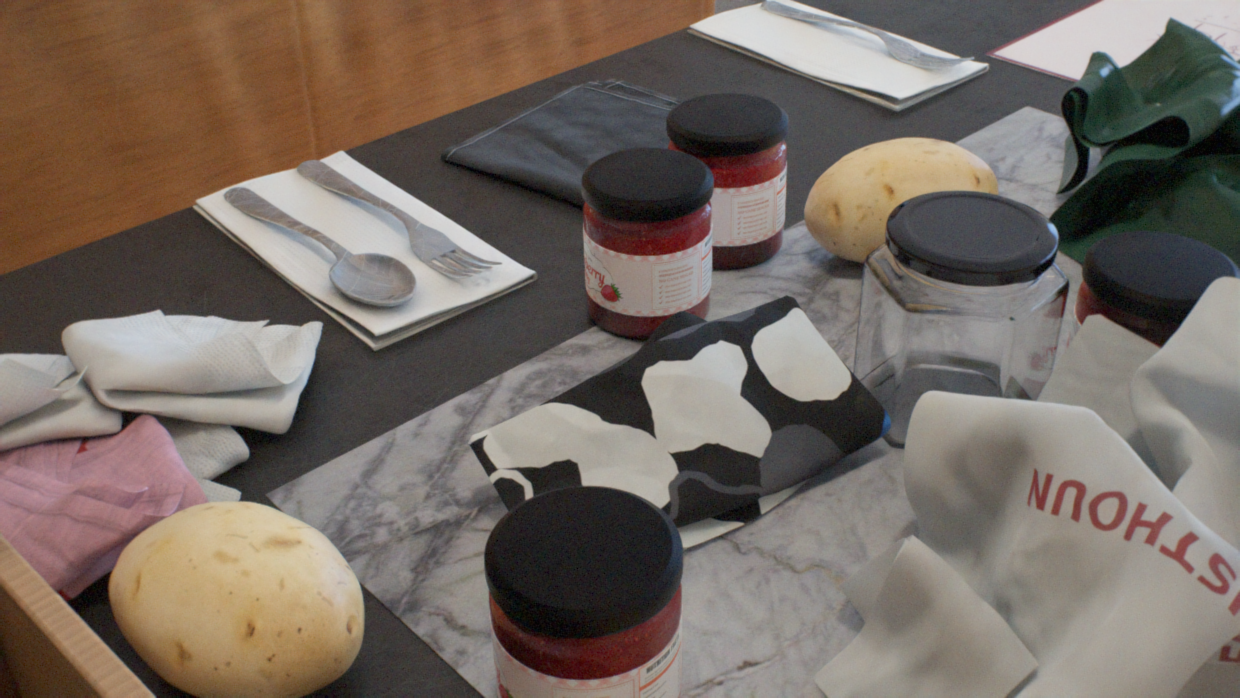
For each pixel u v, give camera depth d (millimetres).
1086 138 732
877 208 691
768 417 571
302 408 634
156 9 1215
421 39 1435
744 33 1019
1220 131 718
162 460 557
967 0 1083
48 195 1221
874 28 992
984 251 552
